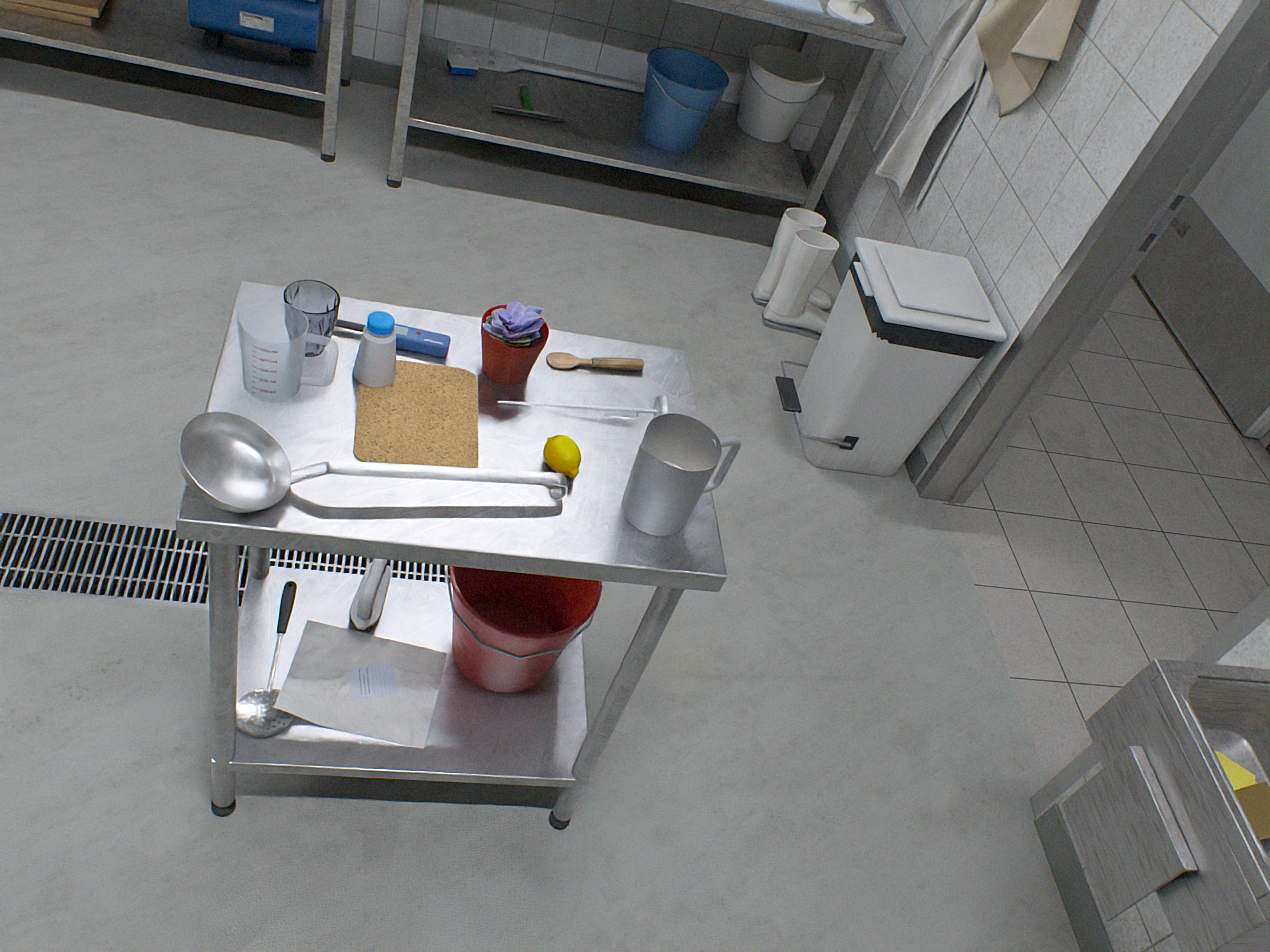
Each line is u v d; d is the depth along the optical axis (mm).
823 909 2169
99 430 2511
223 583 1484
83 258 2894
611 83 3865
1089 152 2571
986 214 2979
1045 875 2366
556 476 1512
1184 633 3044
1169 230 4326
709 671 2504
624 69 3983
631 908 2064
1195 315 4133
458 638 2017
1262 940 1495
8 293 2732
